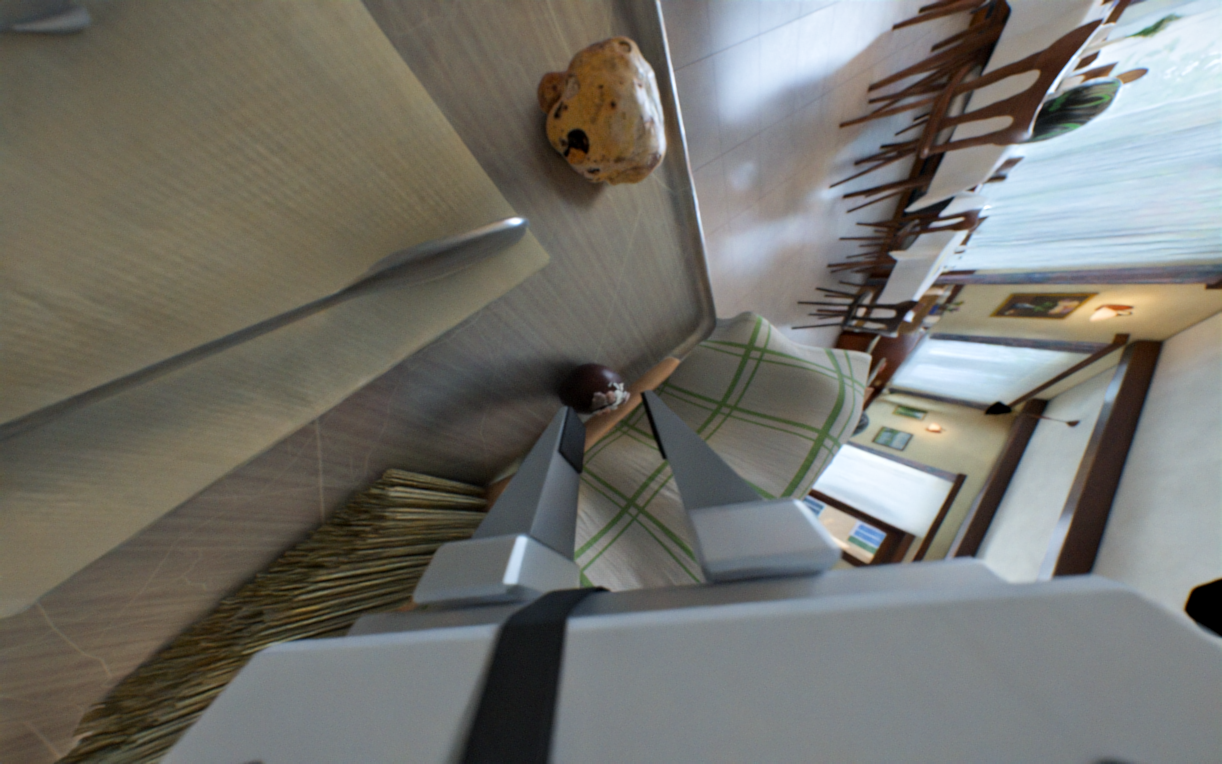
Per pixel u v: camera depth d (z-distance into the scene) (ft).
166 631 0.277
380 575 0.288
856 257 9.838
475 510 0.393
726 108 3.356
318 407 0.258
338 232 0.213
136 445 0.201
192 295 0.185
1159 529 5.754
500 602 0.164
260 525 0.284
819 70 4.061
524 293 0.342
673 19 2.529
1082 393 10.856
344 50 0.173
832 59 4.124
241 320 0.204
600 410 0.399
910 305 6.502
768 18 3.132
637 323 0.500
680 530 0.419
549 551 0.192
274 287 0.206
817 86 4.201
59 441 0.181
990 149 4.772
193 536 0.255
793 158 4.690
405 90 0.196
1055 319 10.074
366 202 0.214
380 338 0.262
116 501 0.208
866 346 14.252
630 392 0.493
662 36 0.276
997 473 11.454
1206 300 7.870
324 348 0.240
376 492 0.319
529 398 0.426
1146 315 8.761
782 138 4.267
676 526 0.426
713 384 0.598
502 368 0.372
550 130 0.255
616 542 0.464
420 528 0.290
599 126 0.235
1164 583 5.138
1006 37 3.890
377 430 0.311
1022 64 3.713
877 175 7.407
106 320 0.171
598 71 0.211
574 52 0.261
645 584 0.393
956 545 10.518
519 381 0.400
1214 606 2.936
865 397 6.495
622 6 0.265
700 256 0.486
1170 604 4.888
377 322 0.255
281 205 0.191
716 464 0.199
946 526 12.199
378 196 0.217
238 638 0.263
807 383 0.497
